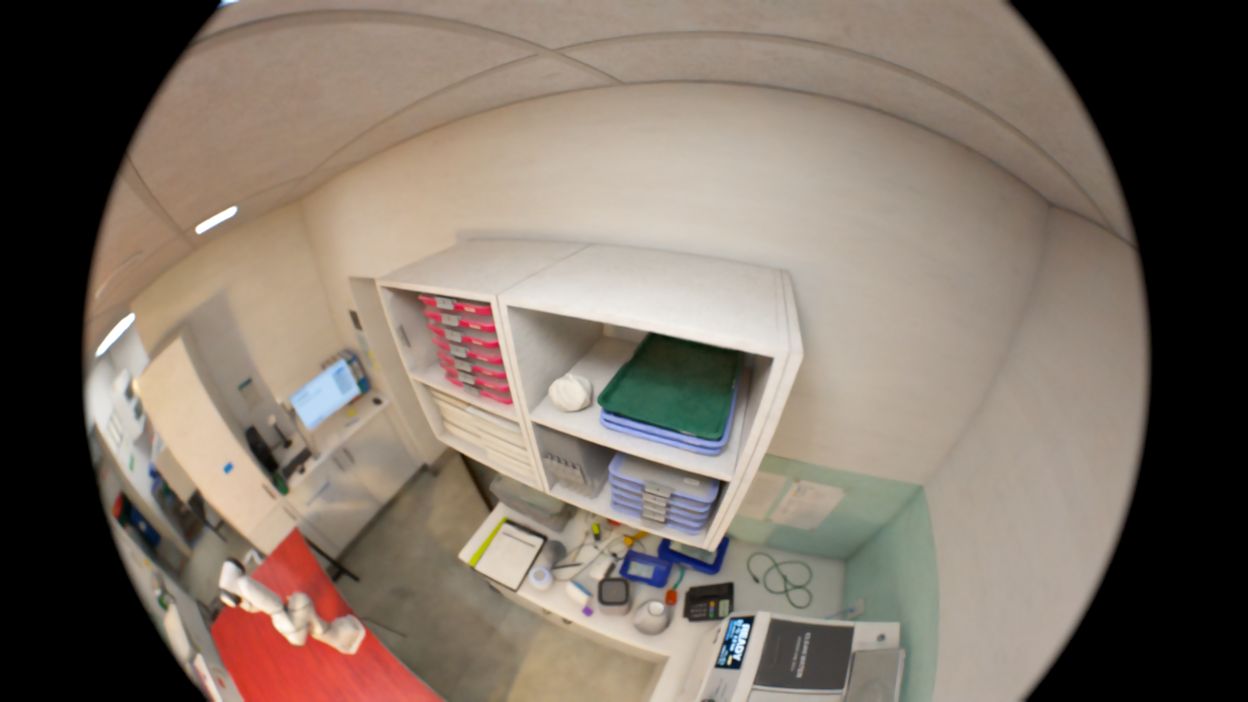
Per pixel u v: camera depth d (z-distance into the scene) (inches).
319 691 17.18
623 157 26.43
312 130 13.70
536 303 19.98
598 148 26.73
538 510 49.74
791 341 15.66
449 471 102.36
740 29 9.32
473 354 26.42
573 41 12.21
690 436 23.10
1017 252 12.79
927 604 17.41
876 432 29.60
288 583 33.82
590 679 50.48
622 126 24.75
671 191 26.63
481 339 25.36
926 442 26.85
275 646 19.54
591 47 13.15
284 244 55.01
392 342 77.10
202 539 40.69
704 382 27.24
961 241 16.45
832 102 16.56
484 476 101.79
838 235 22.44
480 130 29.52
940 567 18.85
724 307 18.97
